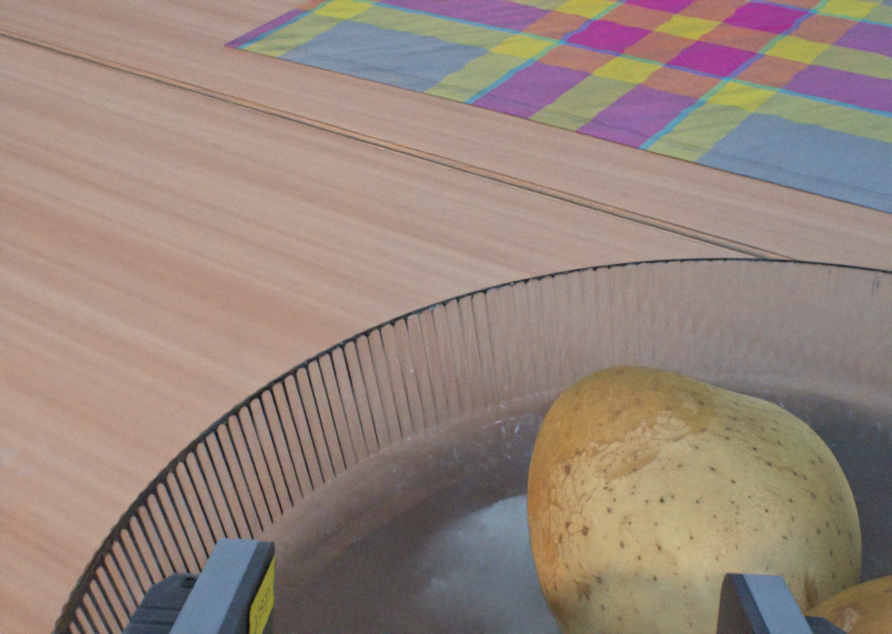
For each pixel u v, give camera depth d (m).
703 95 0.599
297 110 0.615
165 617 0.160
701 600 0.278
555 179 0.547
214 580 0.161
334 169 0.566
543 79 0.623
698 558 0.281
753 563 0.283
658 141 0.566
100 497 0.404
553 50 0.650
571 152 0.565
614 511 0.293
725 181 0.536
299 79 0.643
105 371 0.457
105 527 0.393
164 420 0.433
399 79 0.634
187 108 0.625
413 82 0.630
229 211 0.542
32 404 0.444
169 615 0.160
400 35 0.676
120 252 0.521
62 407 0.442
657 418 0.305
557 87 0.615
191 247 0.521
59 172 0.580
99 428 0.432
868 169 0.535
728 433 0.302
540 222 0.519
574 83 0.618
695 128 0.573
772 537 0.287
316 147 0.584
